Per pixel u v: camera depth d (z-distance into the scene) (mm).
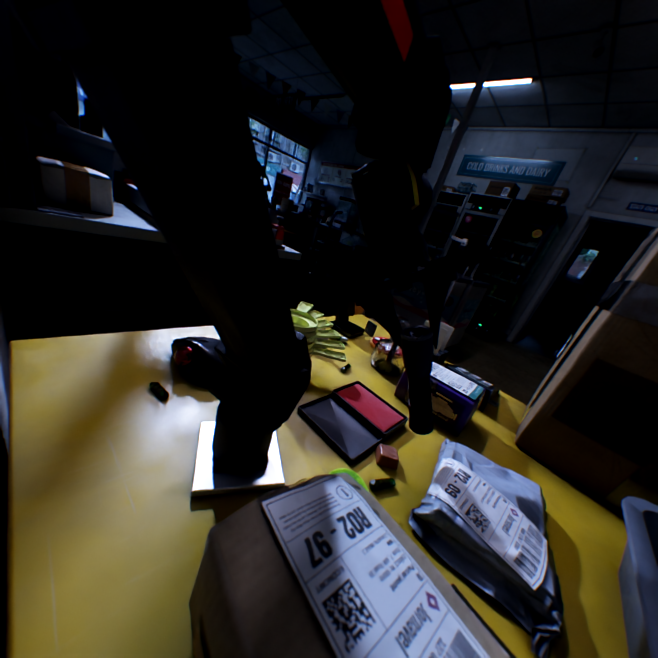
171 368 403
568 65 2763
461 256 274
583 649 226
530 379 3118
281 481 278
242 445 255
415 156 260
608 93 2963
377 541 159
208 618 130
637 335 355
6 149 476
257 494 268
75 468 243
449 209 4337
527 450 456
